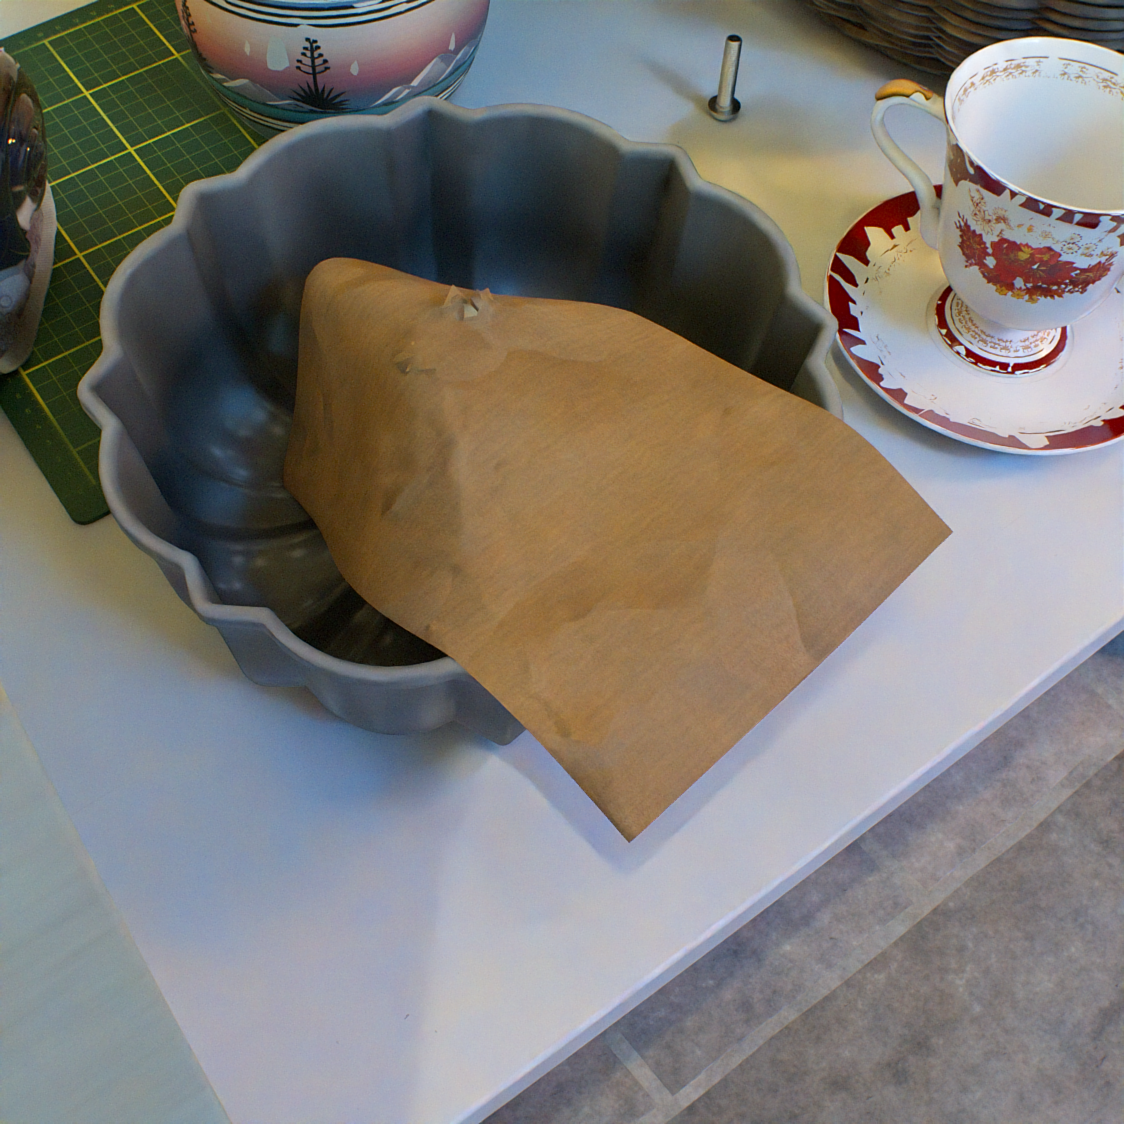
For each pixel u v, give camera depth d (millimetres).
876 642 614
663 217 635
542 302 591
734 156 760
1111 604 626
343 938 545
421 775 579
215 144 753
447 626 503
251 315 650
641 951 545
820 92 788
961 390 672
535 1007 533
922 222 660
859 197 747
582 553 519
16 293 666
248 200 609
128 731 586
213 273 621
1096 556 638
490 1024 530
